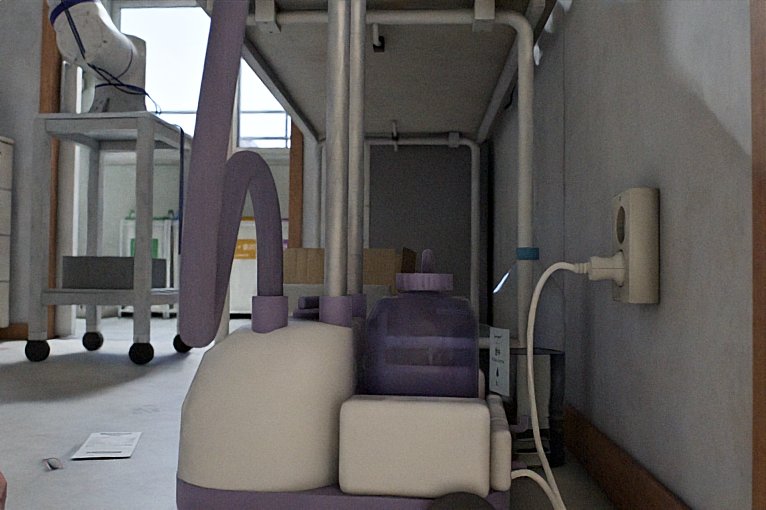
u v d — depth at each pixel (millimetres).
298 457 673
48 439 1125
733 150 543
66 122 2104
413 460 650
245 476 669
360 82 861
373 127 2160
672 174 676
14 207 2842
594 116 986
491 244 2414
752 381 508
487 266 2337
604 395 919
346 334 736
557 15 1259
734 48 541
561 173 1217
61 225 2888
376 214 2359
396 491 652
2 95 2857
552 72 1306
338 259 744
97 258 2145
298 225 2770
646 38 757
